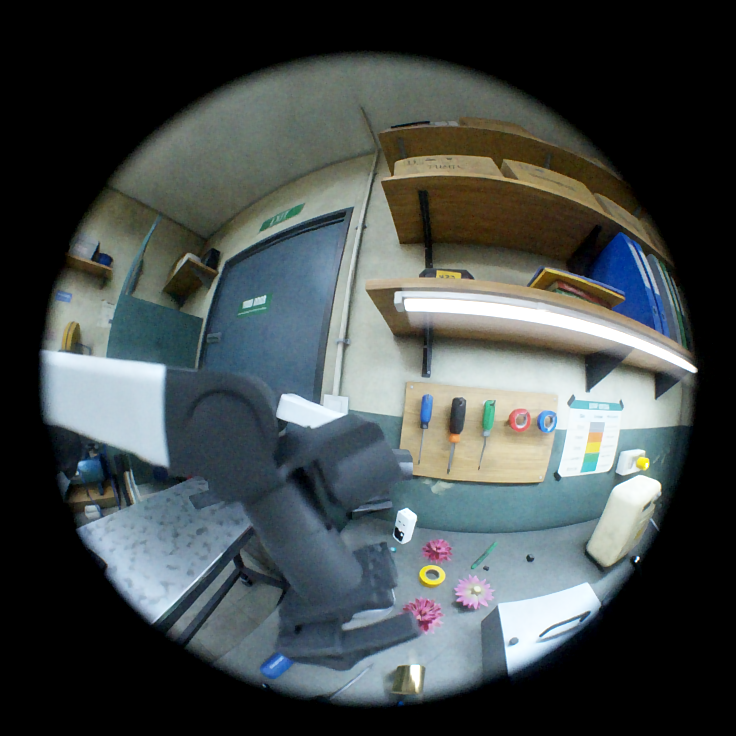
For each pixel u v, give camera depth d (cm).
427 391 47.6
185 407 6.2
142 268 73.3
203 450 6.1
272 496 9.2
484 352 44.5
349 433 12.1
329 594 6.9
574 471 30.5
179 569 11.3
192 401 6.4
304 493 10.8
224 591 32.8
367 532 42.3
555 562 16.6
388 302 32.1
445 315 33.8
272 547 7.9
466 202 31.0
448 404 45.6
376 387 53.4
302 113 30.5
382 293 28.9
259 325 77.2
